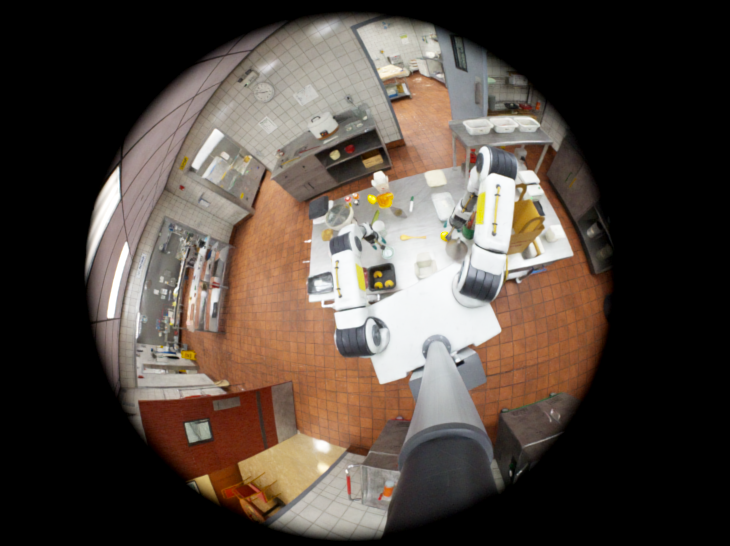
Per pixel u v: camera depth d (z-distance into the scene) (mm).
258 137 2039
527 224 446
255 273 3243
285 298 2635
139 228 1553
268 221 3561
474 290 322
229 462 852
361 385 1753
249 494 1118
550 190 1122
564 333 825
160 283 5471
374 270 1103
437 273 498
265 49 709
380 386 1658
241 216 4040
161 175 1496
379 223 1113
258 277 3151
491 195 249
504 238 262
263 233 3514
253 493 1179
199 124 1387
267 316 2742
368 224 784
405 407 1461
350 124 1799
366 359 1823
